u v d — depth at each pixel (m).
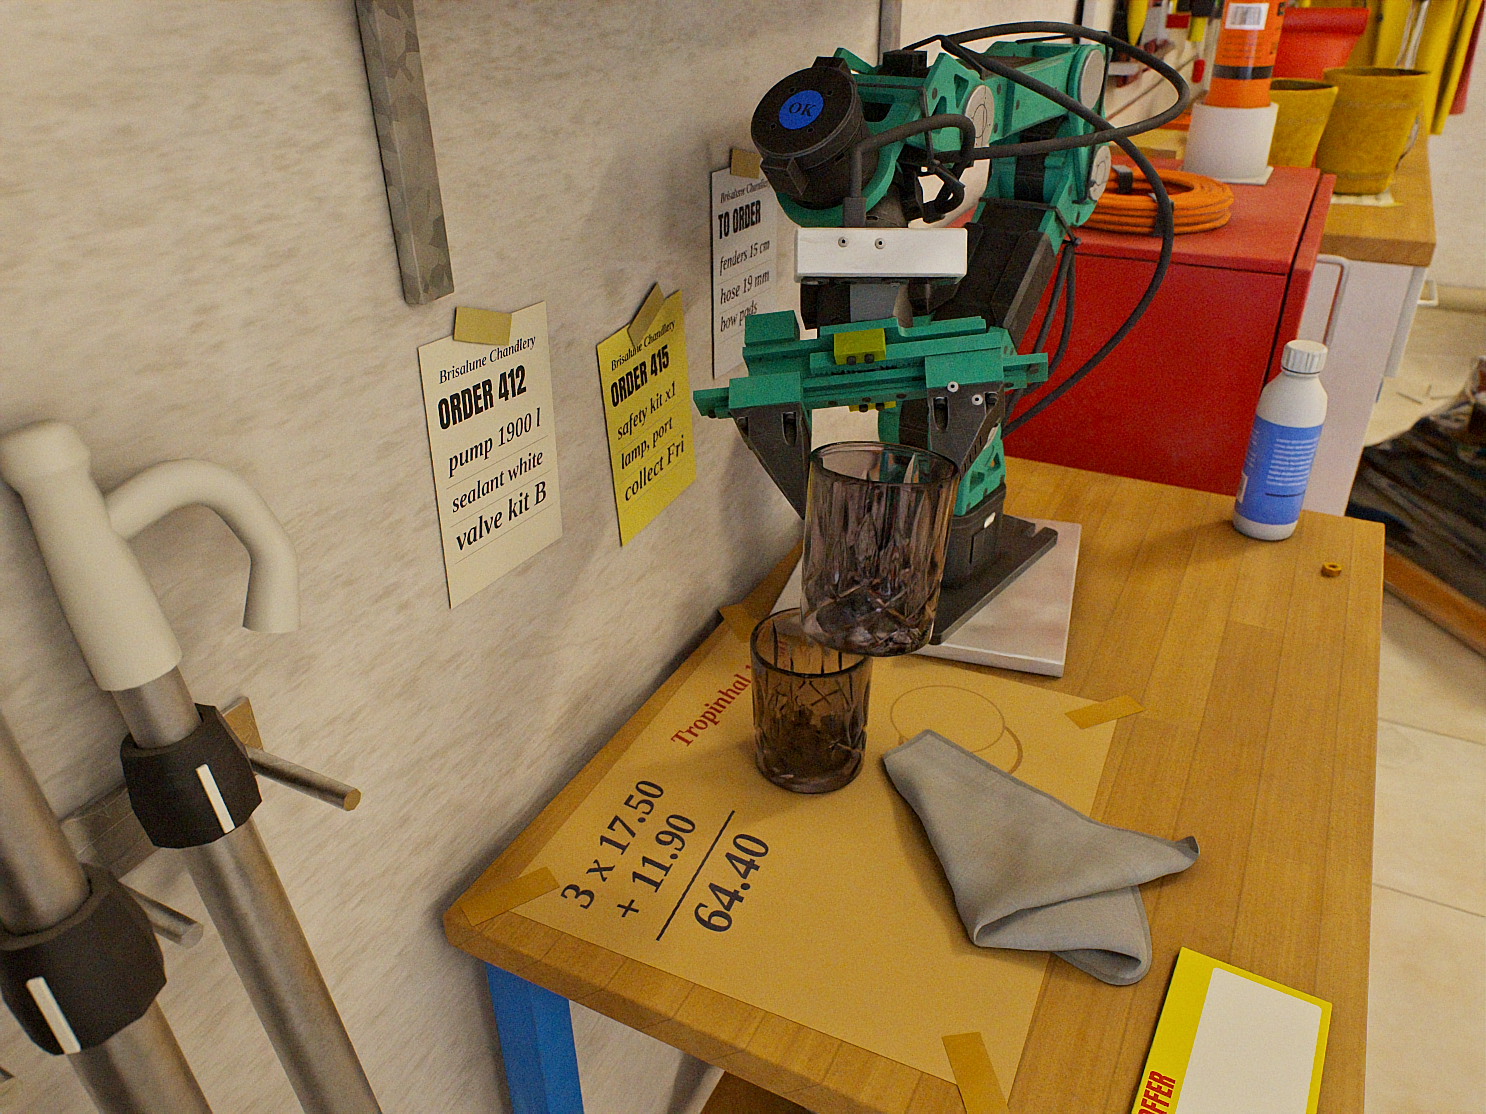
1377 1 2.669
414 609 0.589
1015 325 0.845
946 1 1.109
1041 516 1.056
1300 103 1.553
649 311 0.730
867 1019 0.577
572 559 0.716
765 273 0.873
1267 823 0.695
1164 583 0.946
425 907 0.655
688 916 0.639
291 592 0.444
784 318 0.653
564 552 0.706
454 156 0.543
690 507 0.849
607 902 0.650
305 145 0.464
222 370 0.452
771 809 0.715
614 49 0.640
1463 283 4.056
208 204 0.430
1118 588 0.940
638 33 0.657
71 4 0.369
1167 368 1.167
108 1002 0.343
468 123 0.547
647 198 0.704
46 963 0.330
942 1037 0.567
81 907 0.340
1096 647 0.865
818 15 0.863
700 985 0.598
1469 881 1.701
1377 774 1.915
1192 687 0.818
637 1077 0.996
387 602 0.569
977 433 0.611
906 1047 0.562
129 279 0.408
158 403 0.429
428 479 0.577
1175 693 0.813
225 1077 0.539
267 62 0.440
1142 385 1.187
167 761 0.413
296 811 0.543
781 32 0.815
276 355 0.474
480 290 0.581
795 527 1.051
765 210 0.850
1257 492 0.988
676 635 0.875
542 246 0.620
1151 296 0.794
